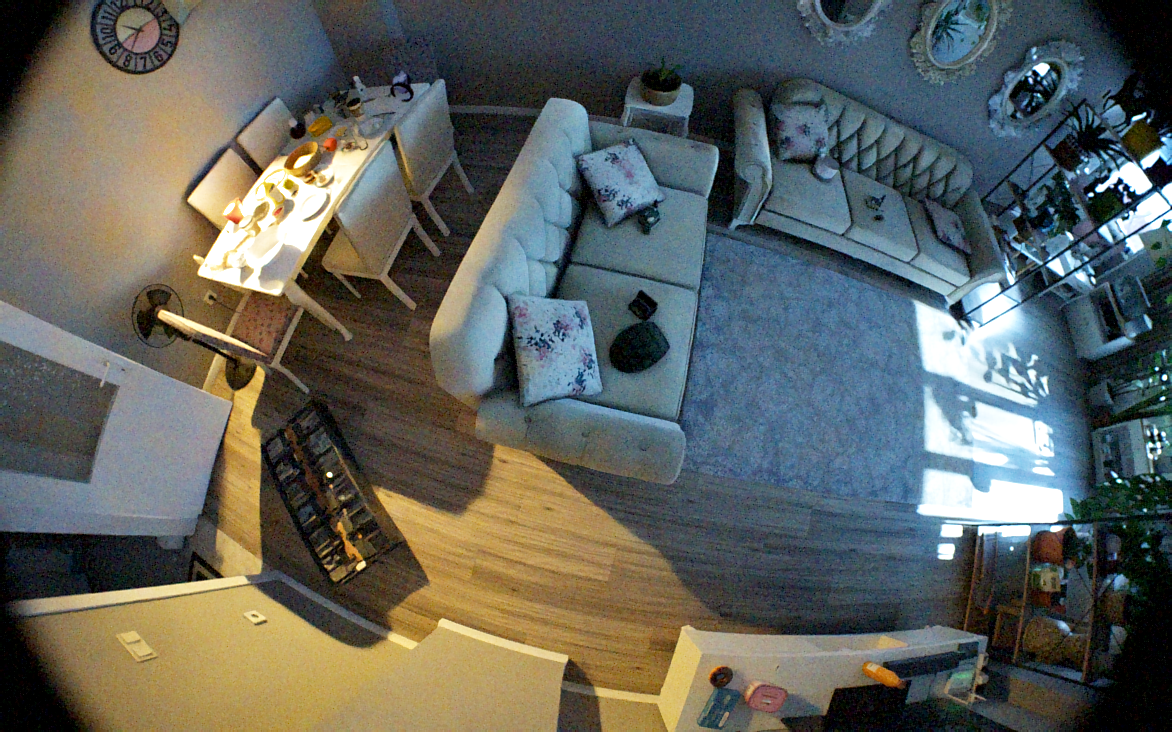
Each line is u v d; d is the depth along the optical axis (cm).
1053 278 228.8
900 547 168.5
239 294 220.0
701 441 196.1
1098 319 187.1
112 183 99.5
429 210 220.0
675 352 167.7
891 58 150.5
